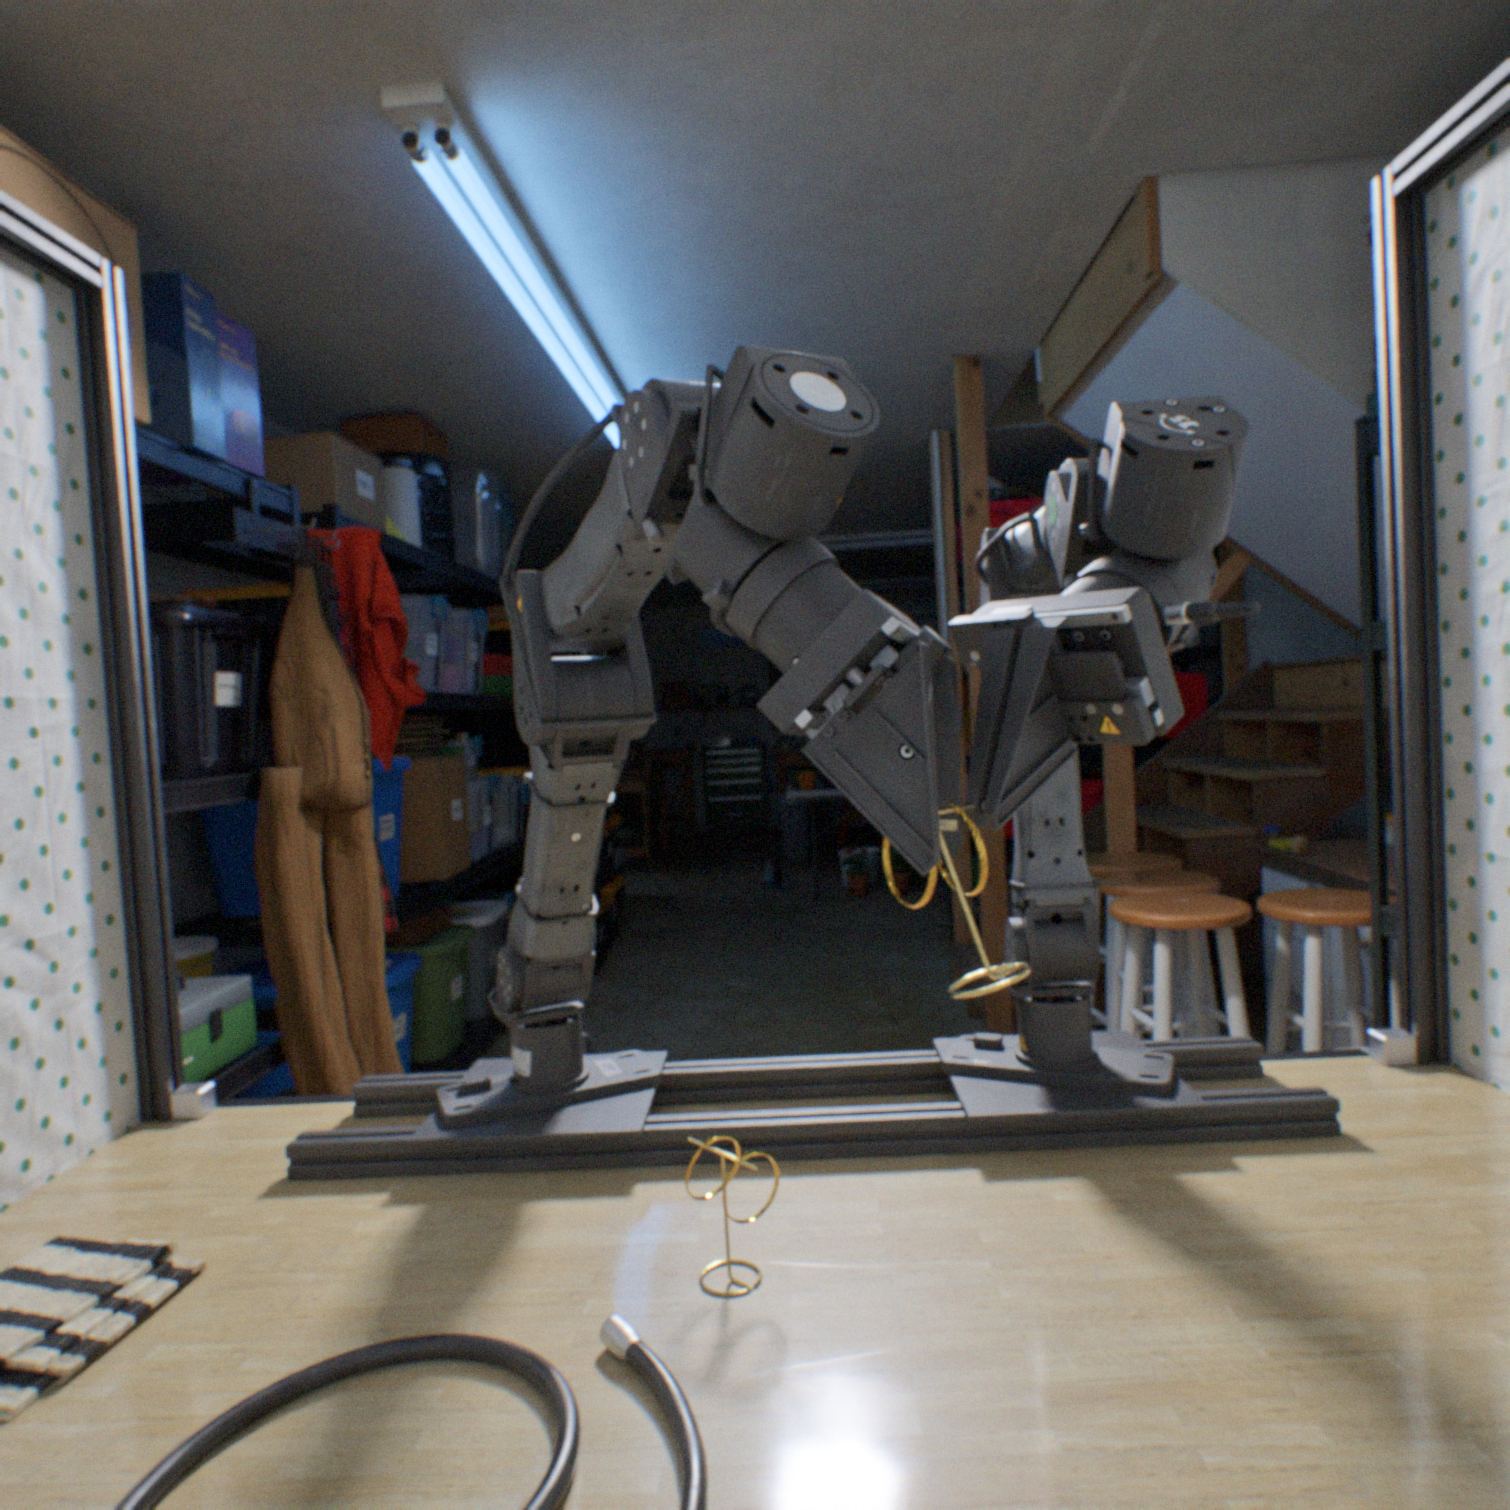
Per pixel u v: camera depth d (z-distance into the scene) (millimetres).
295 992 2330
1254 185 2318
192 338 2164
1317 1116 796
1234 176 2320
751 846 9689
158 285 2137
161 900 973
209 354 2229
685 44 1787
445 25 1703
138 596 962
